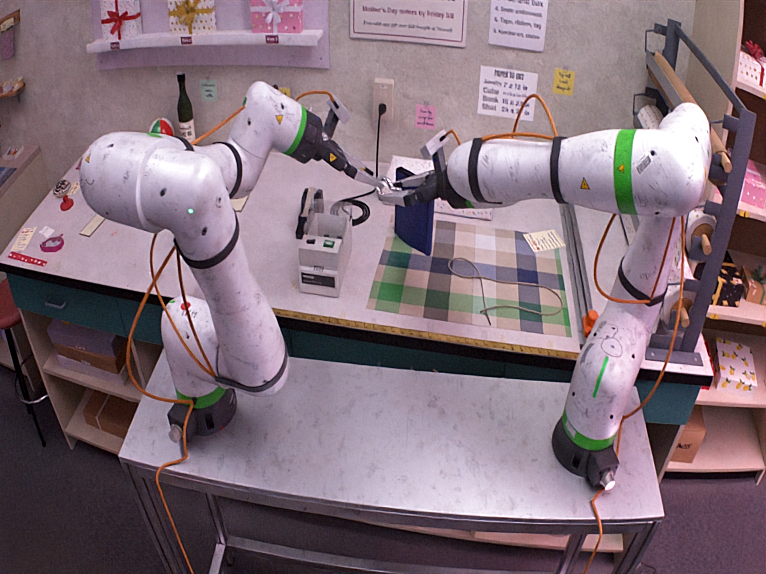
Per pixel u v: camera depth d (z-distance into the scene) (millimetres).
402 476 1186
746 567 1797
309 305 1565
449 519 1136
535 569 1969
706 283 1311
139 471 1202
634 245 1129
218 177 800
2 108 2316
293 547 2040
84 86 2190
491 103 1948
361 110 2055
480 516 1118
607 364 1055
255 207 1914
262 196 1965
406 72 1954
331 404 1324
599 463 1113
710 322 2188
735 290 1710
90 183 813
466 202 1282
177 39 1922
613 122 1887
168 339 1138
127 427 2177
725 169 1130
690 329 1389
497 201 1107
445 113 2002
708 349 2004
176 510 2117
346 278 1650
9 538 1844
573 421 1146
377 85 1951
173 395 1325
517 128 1977
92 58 2116
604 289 1627
